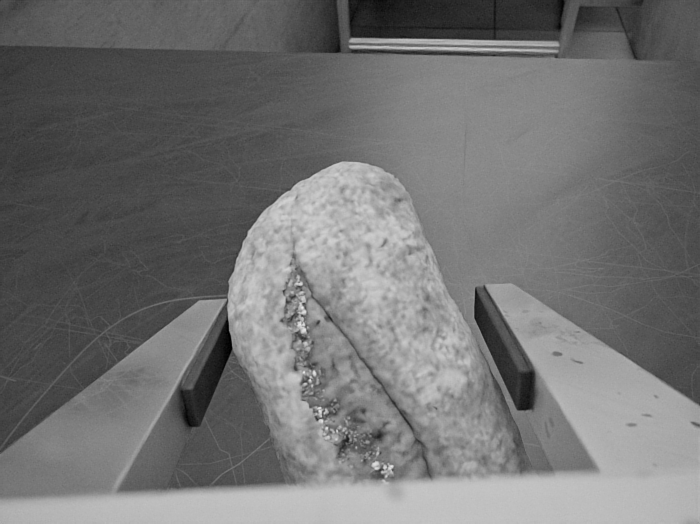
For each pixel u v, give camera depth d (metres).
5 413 0.180
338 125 0.294
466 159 0.264
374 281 0.091
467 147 0.272
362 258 0.091
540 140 0.272
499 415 0.097
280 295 0.087
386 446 0.089
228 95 0.326
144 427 0.070
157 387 0.079
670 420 0.065
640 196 0.237
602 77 0.312
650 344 0.183
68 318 0.208
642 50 2.029
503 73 0.323
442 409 0.090
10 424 0.177
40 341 0.201
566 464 0.068
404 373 0.090
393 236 0.094
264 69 0.347
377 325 0.090
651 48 1.934
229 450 0.166
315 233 0.093
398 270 0.093
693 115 0.279
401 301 0.092
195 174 0.270
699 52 1.536
